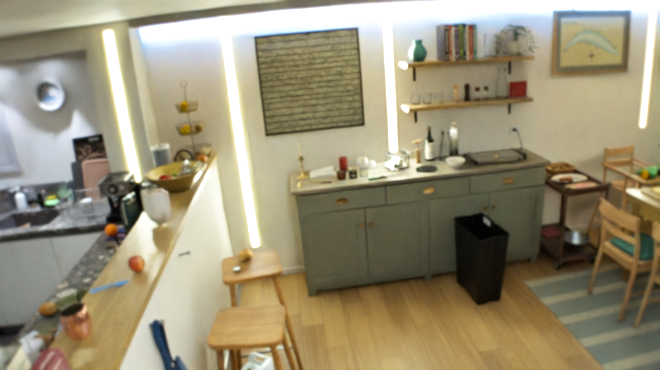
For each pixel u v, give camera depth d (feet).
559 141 12.954
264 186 12.225
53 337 5.555
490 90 12.204
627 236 9.164
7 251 9.830
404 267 11.909
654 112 13.096
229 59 11.081
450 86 12.030
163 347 5.418
